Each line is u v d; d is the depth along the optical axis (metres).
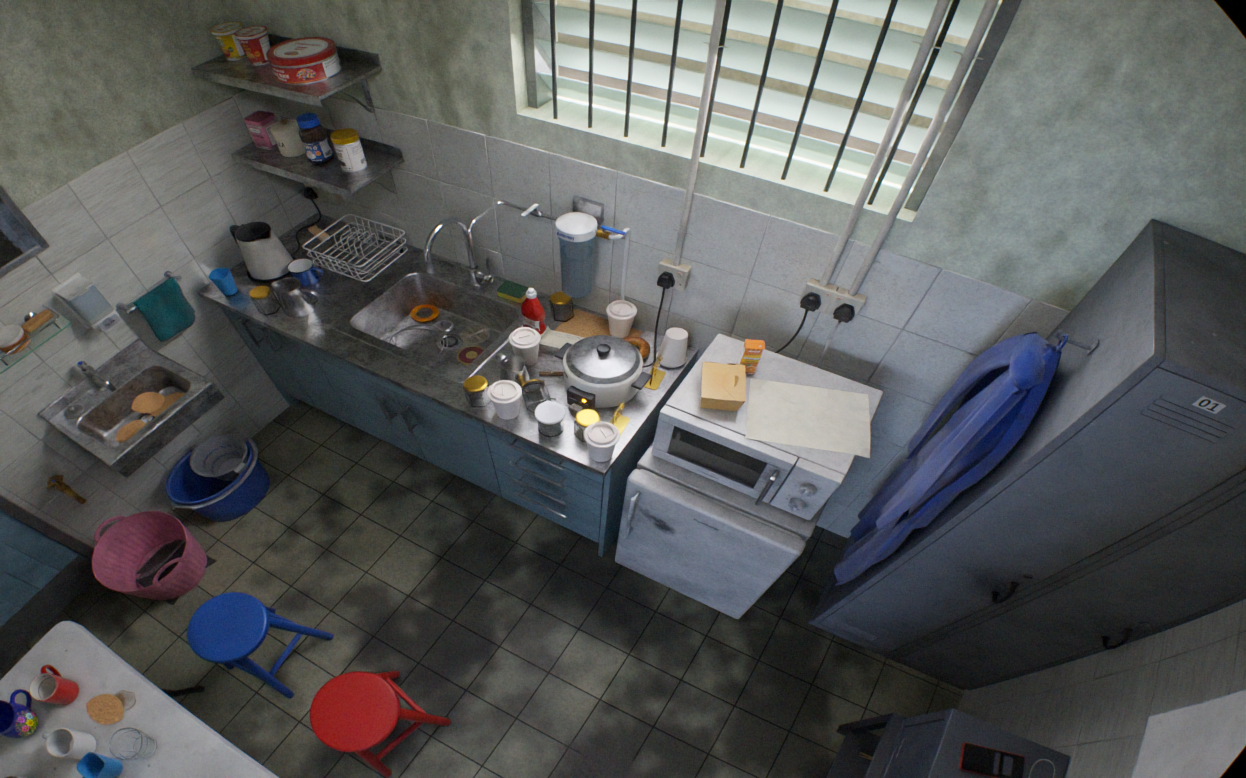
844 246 1.479
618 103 1.609
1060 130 1.066
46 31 1.386
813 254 1.560
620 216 1.769
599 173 1.683
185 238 2.078
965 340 1.535
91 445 1.871
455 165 1.923
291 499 2.641
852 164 1.439
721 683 2.188
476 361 2.014
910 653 2.091
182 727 1.428
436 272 2.288
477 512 2.613
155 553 2.457
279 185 2.304
